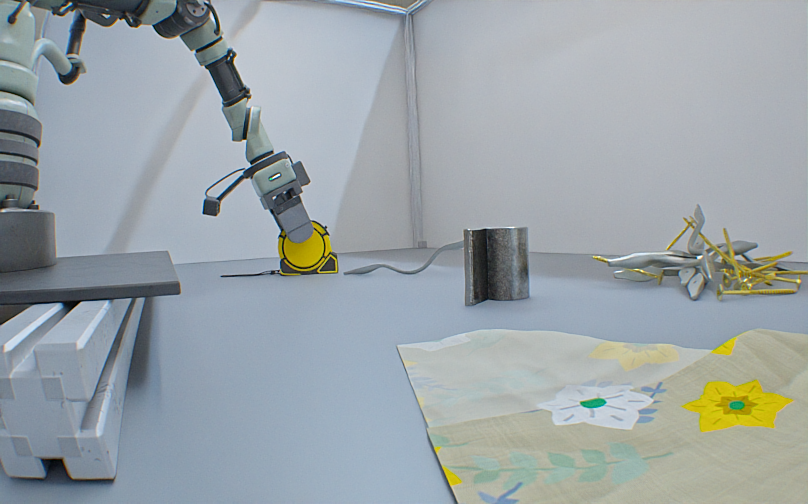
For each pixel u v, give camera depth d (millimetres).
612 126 704
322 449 125
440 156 1149
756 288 306
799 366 110
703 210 567
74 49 545
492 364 197
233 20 972
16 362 78
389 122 1206
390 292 446
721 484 71
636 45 633
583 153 767
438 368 199
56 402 81
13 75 226
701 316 245
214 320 319
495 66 945
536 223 882
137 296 161
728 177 524
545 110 836
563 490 89
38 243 255
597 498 82
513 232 365
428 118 1184
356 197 1161
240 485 100
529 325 276
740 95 484
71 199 791
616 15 655
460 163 1081
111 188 844
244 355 228
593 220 760
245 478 104
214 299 422
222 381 184
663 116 613
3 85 218
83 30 555
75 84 774
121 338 185
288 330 289
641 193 667
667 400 128
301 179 636
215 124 969
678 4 542
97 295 151
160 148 903
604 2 671
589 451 106
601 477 91
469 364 202
